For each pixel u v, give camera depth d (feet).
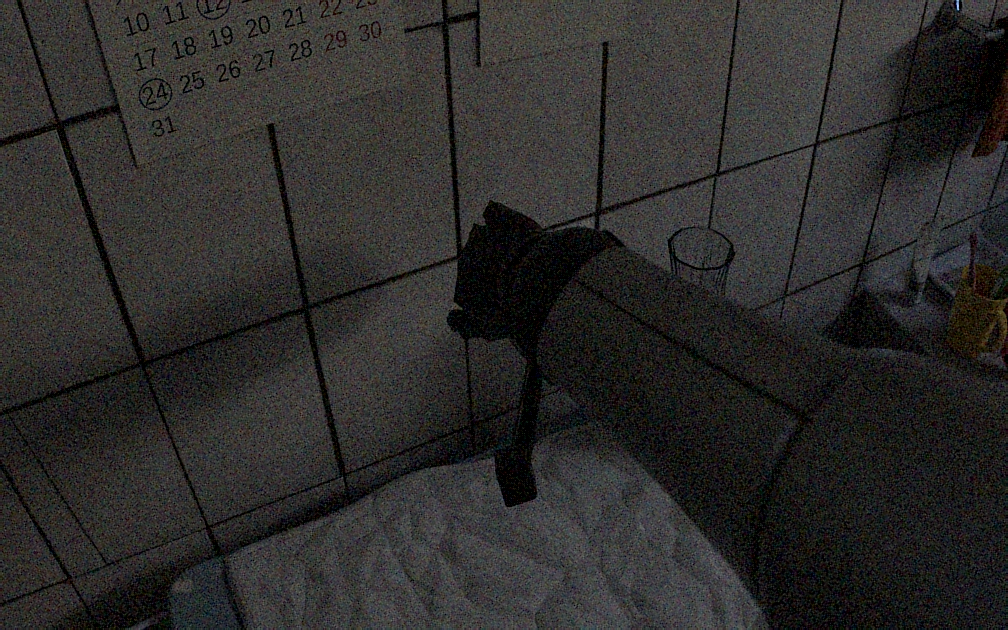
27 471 2.108
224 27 1.747
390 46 1.964
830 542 0.530
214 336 2.176
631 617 2.275
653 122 2.494
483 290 1.807
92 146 1.744
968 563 0.425
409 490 2.612
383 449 2.721
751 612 2.265
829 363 0.661
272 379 2.347
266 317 2.225
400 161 2.160
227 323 2.174
